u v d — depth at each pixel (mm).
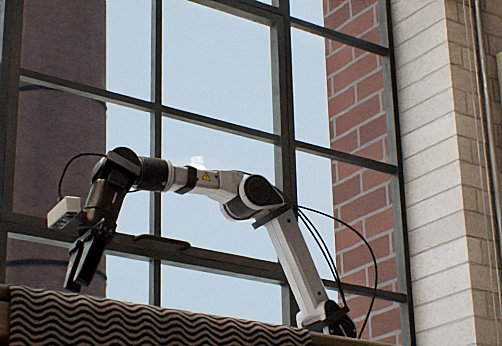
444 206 2989
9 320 1258
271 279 2778
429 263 2994
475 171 3001
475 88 3106
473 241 2914
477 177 2998
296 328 1484
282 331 1462
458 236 2927
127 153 1988
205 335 1388
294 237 2111
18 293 1271
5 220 2426
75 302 1306
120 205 1969
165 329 1361
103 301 1332
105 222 1881
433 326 2937
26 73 2574
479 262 2902
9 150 2483
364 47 3232
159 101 2758
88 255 1908
